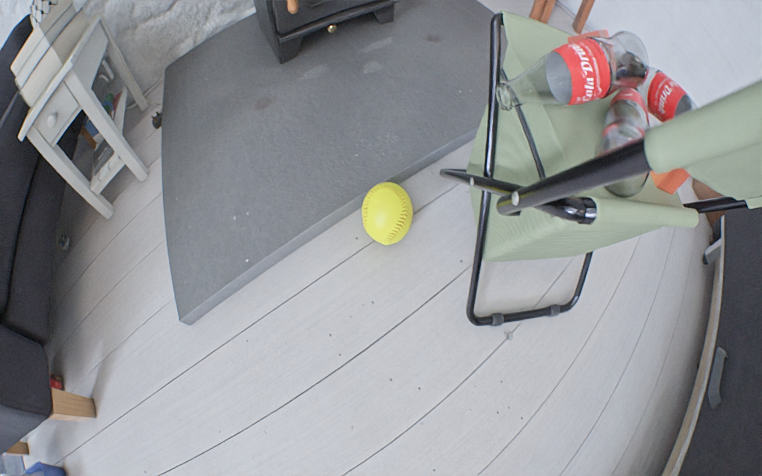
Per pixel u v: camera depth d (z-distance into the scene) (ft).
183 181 1.728
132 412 1.179
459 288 1.642
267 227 1.605
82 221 1.711
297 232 1.599
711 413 0.596
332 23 2.064
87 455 0.906
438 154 1.923
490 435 1.318
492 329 1.551
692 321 1.511
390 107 2.009
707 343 1.214
